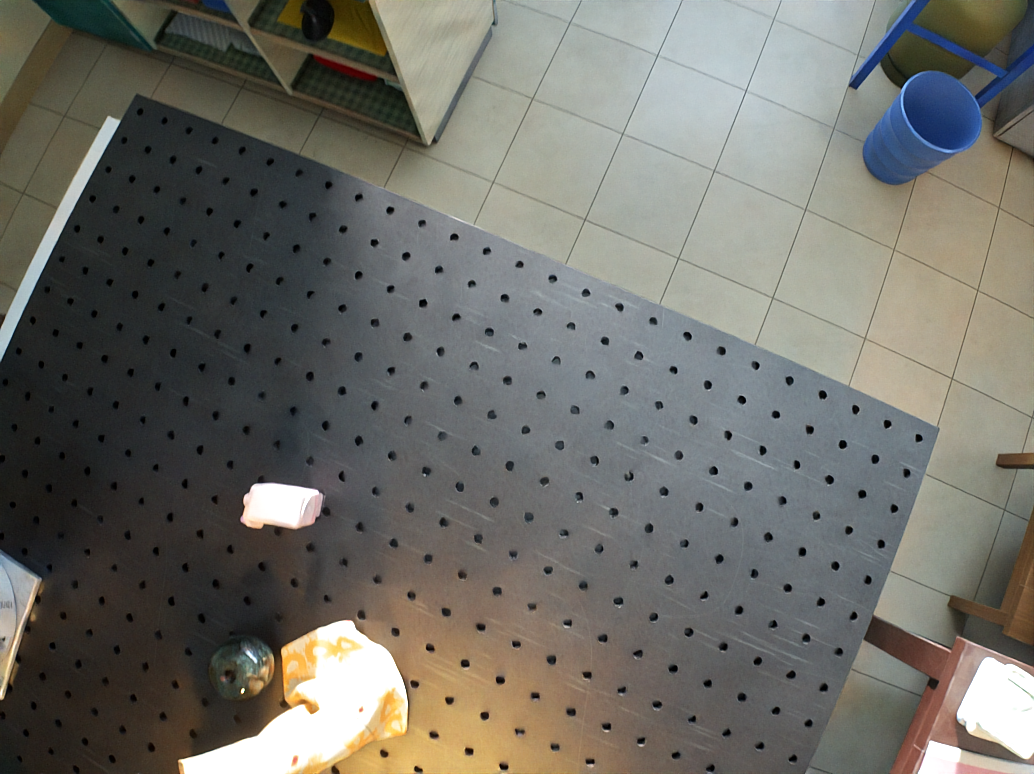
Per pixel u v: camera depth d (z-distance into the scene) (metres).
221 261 0.826
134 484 0.791
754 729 0.747
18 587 0.764
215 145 0.847
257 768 0.516
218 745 0.750
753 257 1.745
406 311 0.815
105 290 0.824
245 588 0.774
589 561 0.774
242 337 0.813
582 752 0.746
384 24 1.204
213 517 0.785
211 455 0.795
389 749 0.748
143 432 0.799
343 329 0.813
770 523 0.777
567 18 1.842
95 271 0.827
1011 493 1.657
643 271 1.744
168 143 0.849
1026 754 0.857
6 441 0.800
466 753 0.751
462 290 0.817
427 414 0.798
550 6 1.848
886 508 0.777
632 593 0.769
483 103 1.810
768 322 1.723
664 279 1.740
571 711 0.764
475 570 0.774
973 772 0.895
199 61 1.752
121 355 0.812
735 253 1.747
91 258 0.830
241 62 1.742
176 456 0.795
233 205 0.835
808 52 1.823
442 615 0.768
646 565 0.773
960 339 1.711
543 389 0.800
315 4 1.375
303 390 0.804
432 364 0.806
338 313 0.815
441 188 1.779
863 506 0.778
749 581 0.769
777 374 0.799
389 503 0.785
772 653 0.758
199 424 0.800
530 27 1.839
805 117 1.796
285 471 0.791
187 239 0.831
